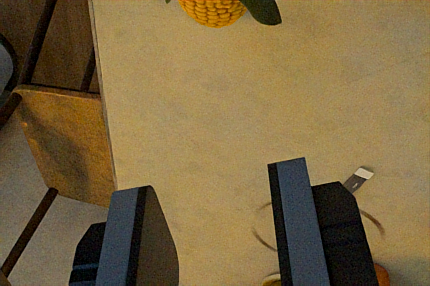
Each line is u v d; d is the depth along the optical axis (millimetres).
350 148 416
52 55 1586
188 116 428
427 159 406
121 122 453
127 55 389
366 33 329
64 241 1504
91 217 1549
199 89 402
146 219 102
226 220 540
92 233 106
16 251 1128
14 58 1608
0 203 1552
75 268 100
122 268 91
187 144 457
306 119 402
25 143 1665
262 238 553
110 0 352
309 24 334
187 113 426
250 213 520
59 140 1058
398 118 380
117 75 408
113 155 494
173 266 115
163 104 423
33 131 1053
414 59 336
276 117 407
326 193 101
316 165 442
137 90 417
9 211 1540
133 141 470
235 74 382
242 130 427
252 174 470
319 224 96
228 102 406
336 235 93
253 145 439
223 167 471
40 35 1039
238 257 597
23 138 1674
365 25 325
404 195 448
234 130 430
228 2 267
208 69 384
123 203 104
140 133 459
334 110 388
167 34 366
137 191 106
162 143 463
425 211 459
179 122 436
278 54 359
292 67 365
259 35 350
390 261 538
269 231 539
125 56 391
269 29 344
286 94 386
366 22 323
